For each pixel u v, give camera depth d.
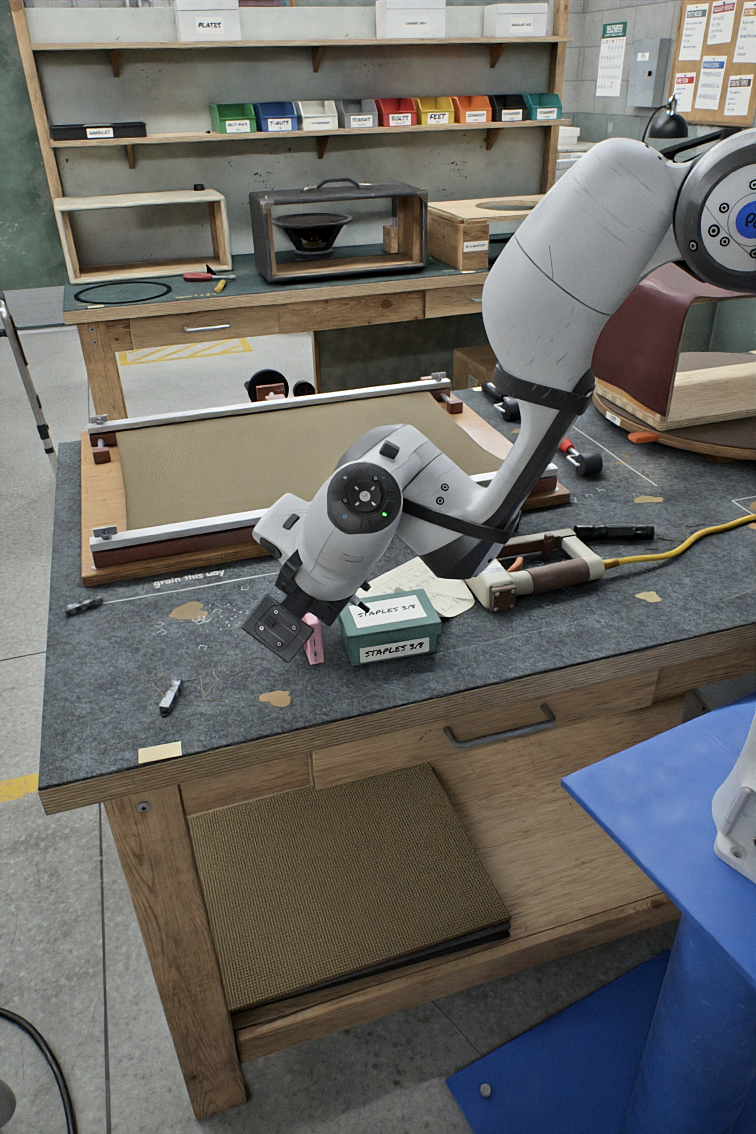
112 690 0.981
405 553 1.245
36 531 3.142
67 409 4.305
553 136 3.252
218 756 0.901
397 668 1.005
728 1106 1.080
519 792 1.743
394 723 0.960
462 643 1.046
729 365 1.846
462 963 1.411
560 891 1.530
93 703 0.961
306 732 0.923
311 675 0.997
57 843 1.851
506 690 0.990
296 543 0.840
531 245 0.655
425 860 1.552
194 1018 1.209
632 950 1.596
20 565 2.923
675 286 1.430
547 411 0.716
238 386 4.565
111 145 2.843
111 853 1.824
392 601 1.043
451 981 1.414
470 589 1.155
